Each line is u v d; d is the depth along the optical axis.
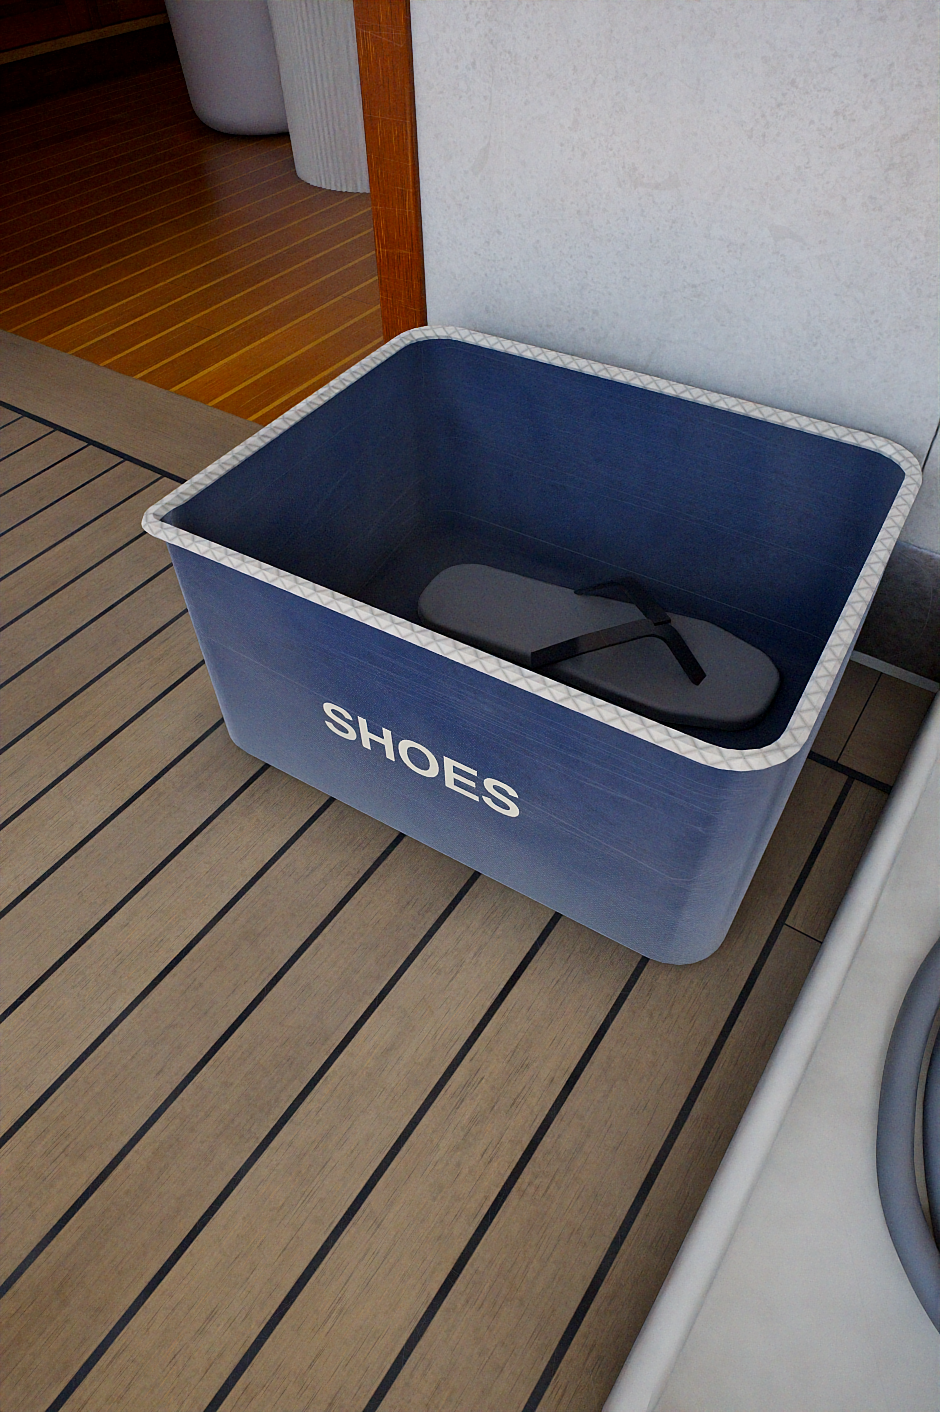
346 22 1.153
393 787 0.493
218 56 1.423
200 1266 0.376
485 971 0.468
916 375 0.477
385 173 0.581
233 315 1.027
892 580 0.560
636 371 0.575
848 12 0.393
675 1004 0.453
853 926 0.404
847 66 0.407
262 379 0.917
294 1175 0.401
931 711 0.499
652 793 0.375
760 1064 0.431
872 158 0.425
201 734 0.585
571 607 0.634
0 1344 0.356
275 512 0.544
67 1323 0.361
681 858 0.394
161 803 0.547
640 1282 0.369
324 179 1.324
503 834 0.462
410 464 0.658
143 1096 0.426
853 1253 0.343
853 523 0.533
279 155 1.459
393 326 0.660
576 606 0.634
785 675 0.603
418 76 0.531
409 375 0.612
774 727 0.572
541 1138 0.410
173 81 1.860
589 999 0.456
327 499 0.585
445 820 0.486
